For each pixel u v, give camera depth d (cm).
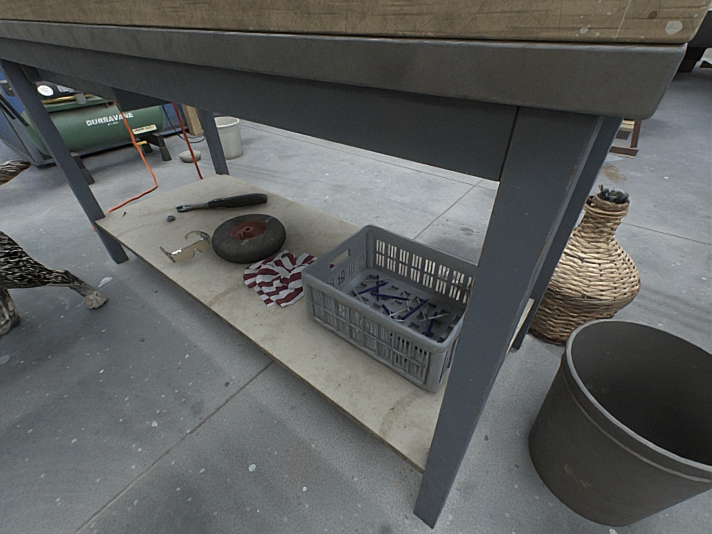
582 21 17.9
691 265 146.2
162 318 125.7
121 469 84.7
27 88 111.1
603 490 66.2
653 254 153.0
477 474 82.4
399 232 171.2
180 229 133.3
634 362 77.9
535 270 29.1
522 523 74.7
